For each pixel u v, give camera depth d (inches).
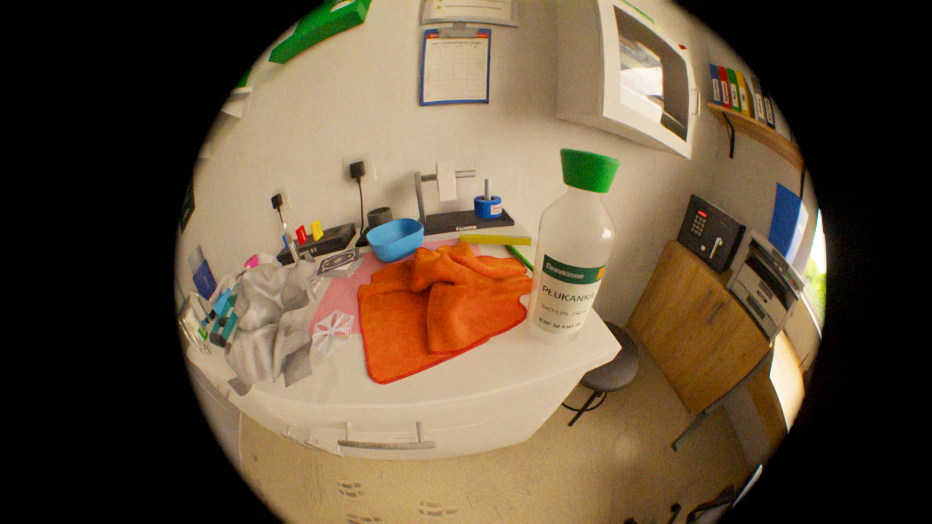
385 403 5.87
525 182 21.31
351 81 9.13
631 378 22.34
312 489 10.57
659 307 38.84
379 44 7.35
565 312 6.89
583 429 30.97
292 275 8.27
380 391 6.22
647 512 11.43
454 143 16.89
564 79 13.26
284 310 7.55
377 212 16.19
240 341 3.35
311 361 6.45
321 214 16.12
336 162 13.81
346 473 18.37
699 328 27.52
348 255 12.36
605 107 10.91
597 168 4.40
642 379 38.16
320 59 5.07
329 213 16.48
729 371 18.25
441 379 6.99
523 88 14.62
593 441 28.56
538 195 22.66
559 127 18.03
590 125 17.57
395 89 11.64
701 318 27.13
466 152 17.77
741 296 17.70
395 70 10.25
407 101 12.87
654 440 25.27
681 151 14.37
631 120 11.78
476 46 10.38
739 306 17.96
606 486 20.08
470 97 14.02
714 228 24.51
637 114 11.41
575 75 11.70
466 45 10.10
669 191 27.21
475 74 12.53
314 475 14.02
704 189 29.47
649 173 24.06
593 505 17.27
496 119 16.33
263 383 4.31
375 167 15.81
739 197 20.95
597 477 22.15
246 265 10.58
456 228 16.71
